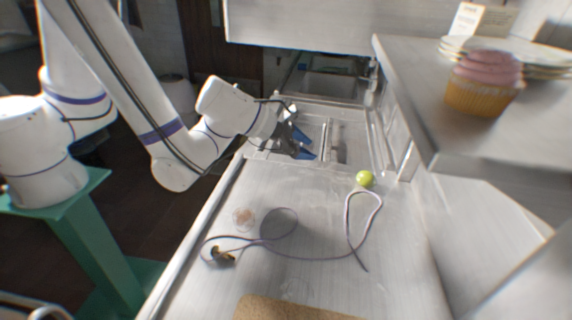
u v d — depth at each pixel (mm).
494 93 229
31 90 1802
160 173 578
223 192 828
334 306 572
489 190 514
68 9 424
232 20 733
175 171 557
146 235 1708
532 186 192
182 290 581
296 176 932
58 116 743
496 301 193
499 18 433
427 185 794
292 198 840
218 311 550
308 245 697
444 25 649
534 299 163
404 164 904
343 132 1448
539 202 263
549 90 323
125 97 495
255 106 643
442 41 379
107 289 1145
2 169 694
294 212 784
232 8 715
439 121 232
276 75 3223
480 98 236
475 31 448
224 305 561
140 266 1518
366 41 702
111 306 1333
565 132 228
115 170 2221
